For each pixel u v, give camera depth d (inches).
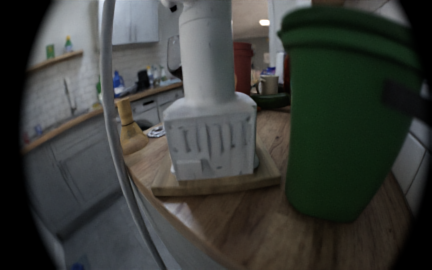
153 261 28.26
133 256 28.09
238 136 6.03
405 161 3.74
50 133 20.01
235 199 6.31
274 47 60.94
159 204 6.23
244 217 5.41
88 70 41.19
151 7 50.91
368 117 2.48
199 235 4.76
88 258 21.70
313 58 2.95
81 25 31.79
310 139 3.84
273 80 19.95
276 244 4.17
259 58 244.89
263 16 132.01
